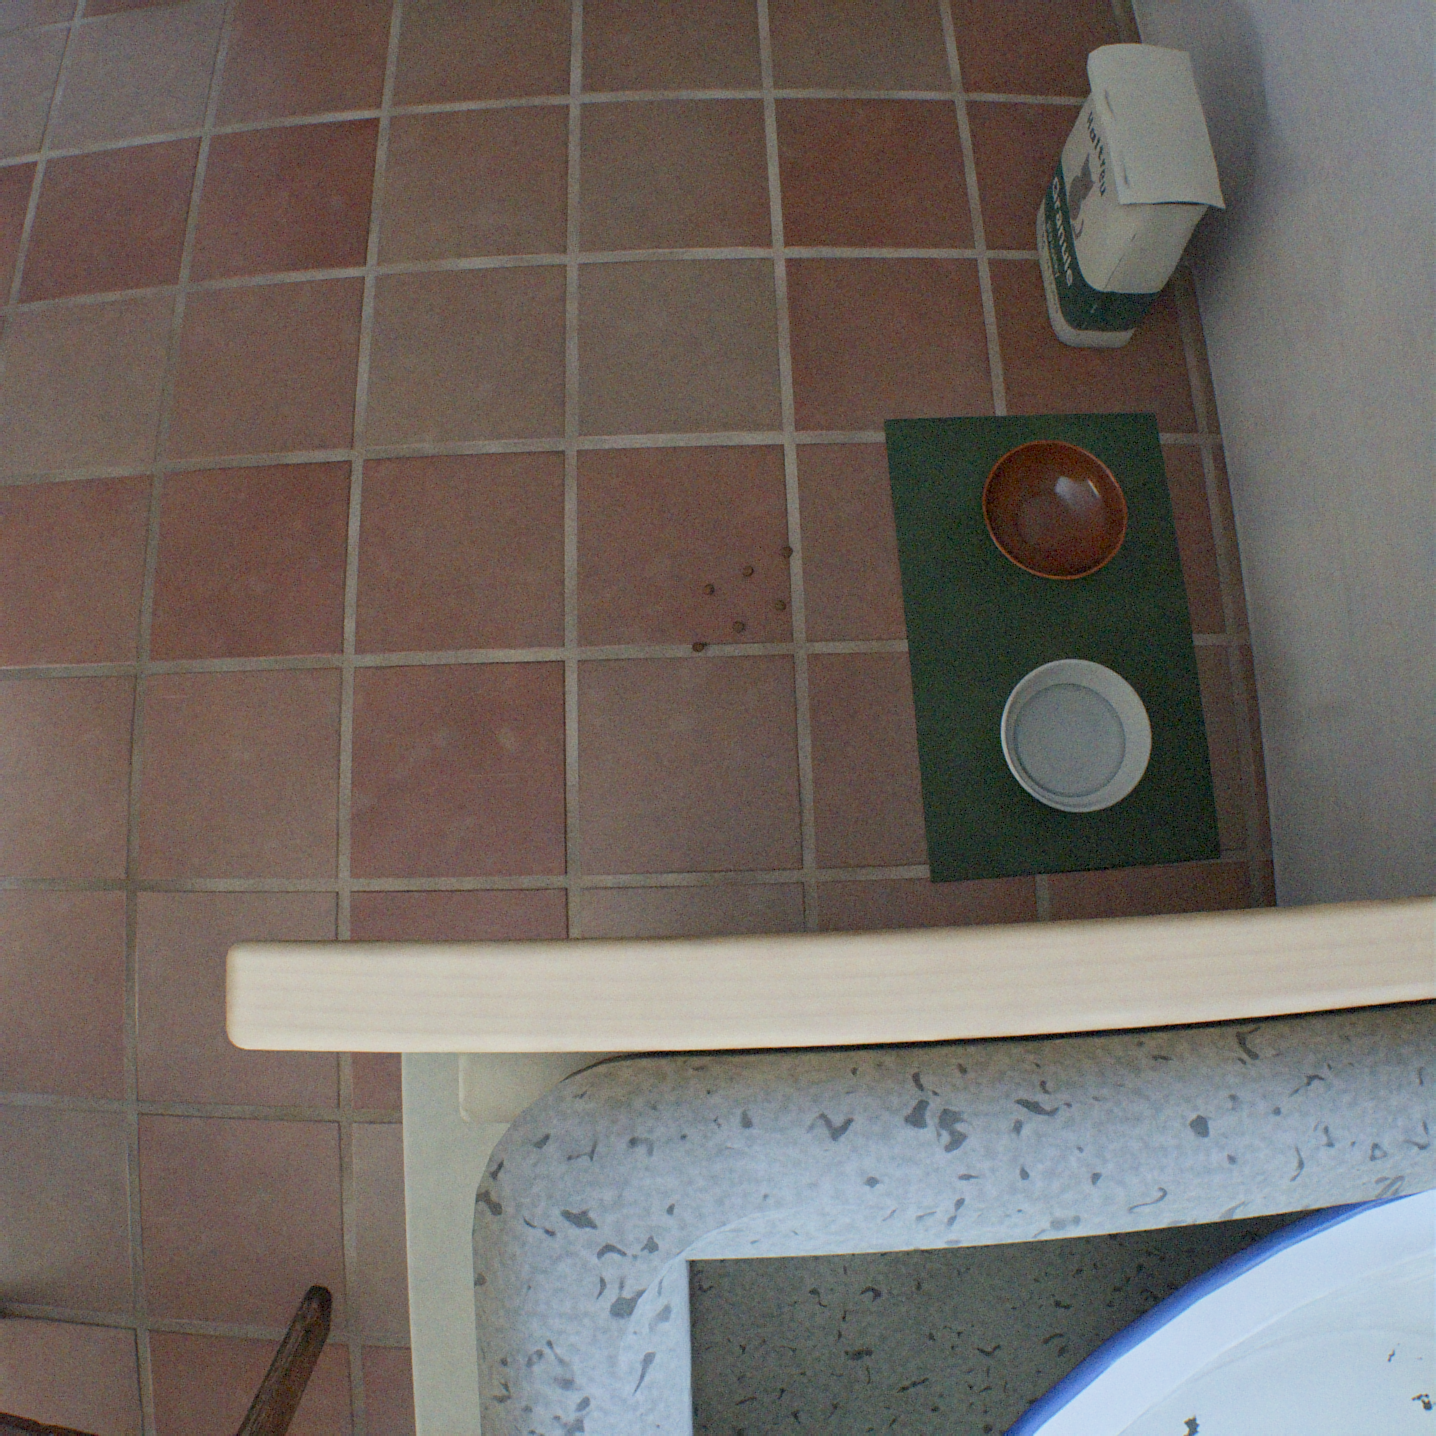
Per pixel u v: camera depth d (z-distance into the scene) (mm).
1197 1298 291
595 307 1220
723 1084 248
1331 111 901
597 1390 229
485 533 1172
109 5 1315
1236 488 1168
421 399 1201
